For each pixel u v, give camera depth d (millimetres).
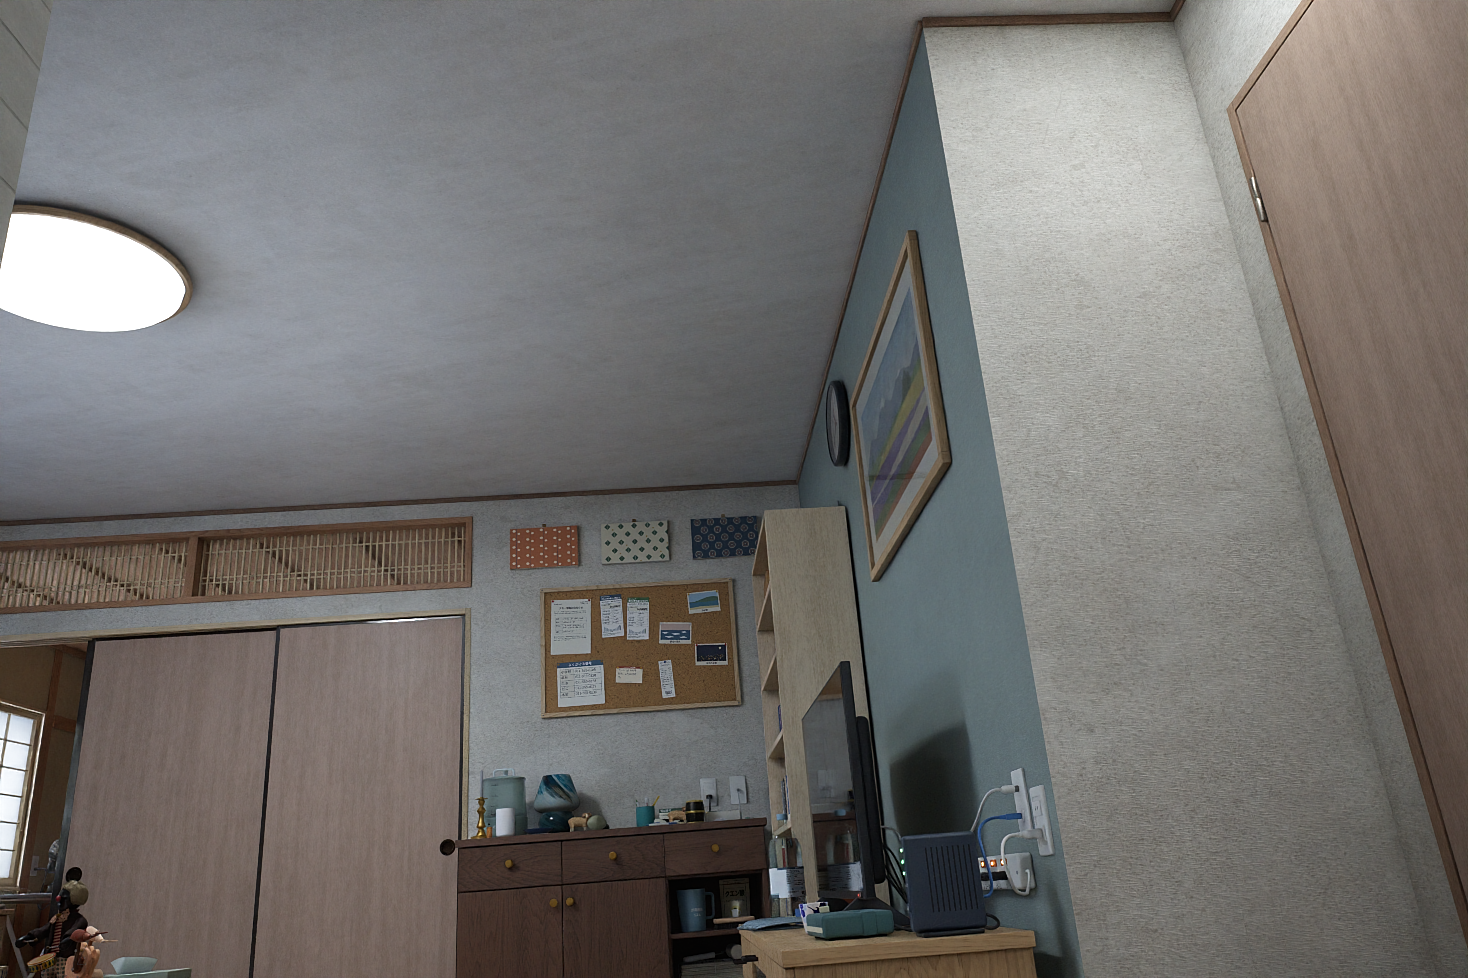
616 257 3320
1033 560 2029
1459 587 1691
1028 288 2243
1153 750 1912
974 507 2268
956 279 2314
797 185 3044
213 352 3686
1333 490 2010
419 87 2574
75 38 2357
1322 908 1829
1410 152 1749
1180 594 2018
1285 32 2070
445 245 3193
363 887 4540
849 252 3389
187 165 2775
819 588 3732
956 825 2556
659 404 4340
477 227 3121
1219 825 1871
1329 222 1968
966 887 1926
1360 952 1807
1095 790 1882
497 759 4735
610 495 5199
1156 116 2419
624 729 4806
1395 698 1867
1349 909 1831
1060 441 2120
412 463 4724
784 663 3633
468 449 4625
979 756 2329
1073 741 1911
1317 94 1983
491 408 4261
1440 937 1787
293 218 3017
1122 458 2113
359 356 3787
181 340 3596
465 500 5147
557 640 4921
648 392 4229
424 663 4887
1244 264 2273
